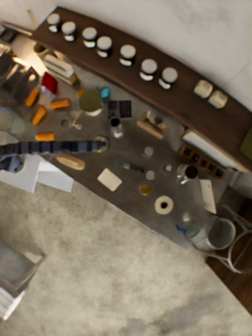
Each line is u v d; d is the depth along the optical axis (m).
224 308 2.065
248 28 0.398
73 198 2.139
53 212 2.140
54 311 2.113
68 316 2.107
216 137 0.729
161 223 1.241
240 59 0.524
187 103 0.734
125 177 1.253
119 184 1.252
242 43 0.460
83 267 2.119
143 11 0.572
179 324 2.074
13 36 1.286
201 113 0.732
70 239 2.129
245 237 1.700
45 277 2.125
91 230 2.127
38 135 1.223
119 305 2.099
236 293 1.336
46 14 0.888
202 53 0.616
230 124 0.729
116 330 2.090
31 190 1.321
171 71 0.667
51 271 2.125
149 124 1.171
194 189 1.241
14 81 1.281
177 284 2.091
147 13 0.573
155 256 2.105
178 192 1.243
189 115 0.733
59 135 1.268
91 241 2.124
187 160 1.247
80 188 2.139
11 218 2.150
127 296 2.100
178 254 2.100
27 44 1.291
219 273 1.723
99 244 2.122
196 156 1.155
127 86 0.743
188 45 0.621
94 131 1.263
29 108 1.277
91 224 2.128
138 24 0.656
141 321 2.087
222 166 1.219
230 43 0.492
